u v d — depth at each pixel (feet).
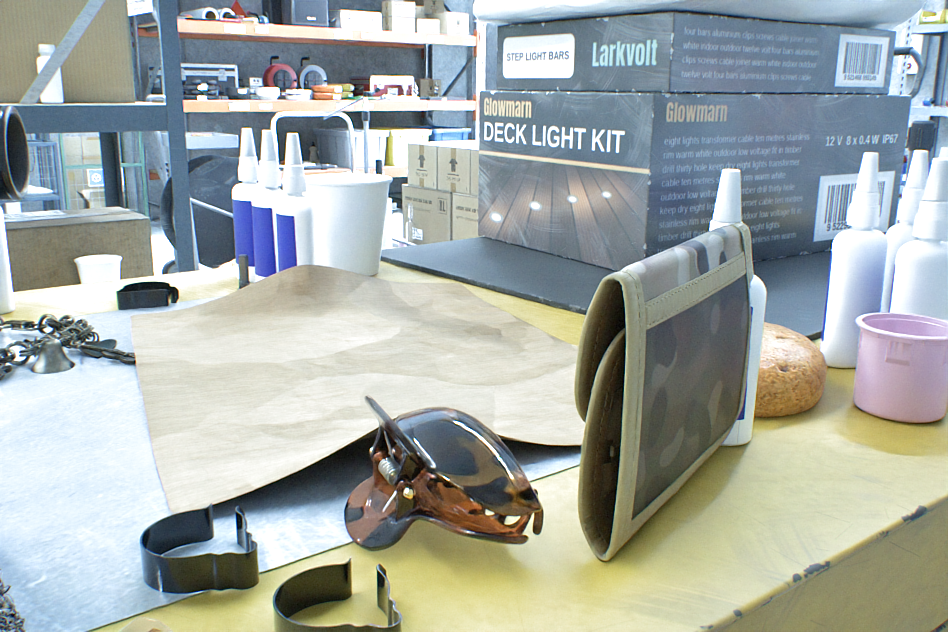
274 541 1.019
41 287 5.859
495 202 2.935
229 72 21.801
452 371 1.624
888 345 1.389
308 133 25.217
